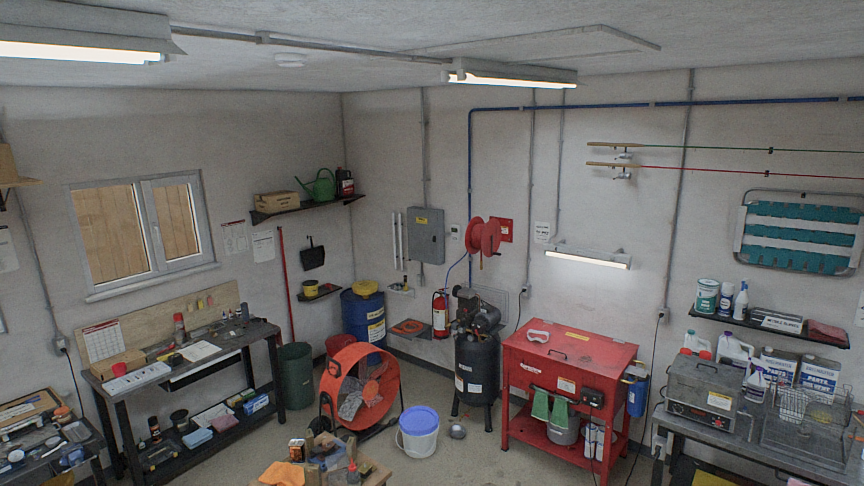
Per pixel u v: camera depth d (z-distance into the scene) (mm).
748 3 1000
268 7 920
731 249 2799
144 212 3344
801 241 2536
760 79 2525
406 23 1122
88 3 851
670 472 3275
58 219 2921
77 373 3127
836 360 2608
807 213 2485
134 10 915
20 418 2683
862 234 2363
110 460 3337
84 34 846
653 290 3139
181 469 3454
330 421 3748
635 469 3339
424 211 4099
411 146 4151
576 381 3010
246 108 3799
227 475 3384
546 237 3536
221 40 1297
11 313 2807
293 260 4394
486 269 3958
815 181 2483
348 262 4965
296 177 4095
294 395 4053
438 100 3856
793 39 1590
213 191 3683
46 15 811
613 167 3110
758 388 2588
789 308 2687
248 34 1214
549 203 3459
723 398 2343
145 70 2031
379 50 1589
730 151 2686
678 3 982
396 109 4158
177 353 3218
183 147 3453
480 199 3829
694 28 1307
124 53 905
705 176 2793
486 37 1369
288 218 4280
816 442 2290
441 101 3840
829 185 2451
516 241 3711
